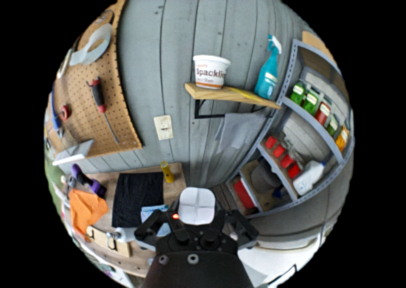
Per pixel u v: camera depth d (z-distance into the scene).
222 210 0.103
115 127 0.227
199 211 0.120
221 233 0.062
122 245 0.122
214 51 0.194
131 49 0.115
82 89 0.077
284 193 0.614
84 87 0.080
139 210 0.286
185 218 0.111
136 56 0.137
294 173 0.362
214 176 0.933
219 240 0.053
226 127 0.264
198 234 0.062
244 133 0.308
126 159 0.372
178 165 0.504
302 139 0.444
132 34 0.082
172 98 0.271
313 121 0.192
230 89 0.235
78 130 0.131
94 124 0.173
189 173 0.691
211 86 0.185
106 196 0.266
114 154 0.320
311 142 0.352
